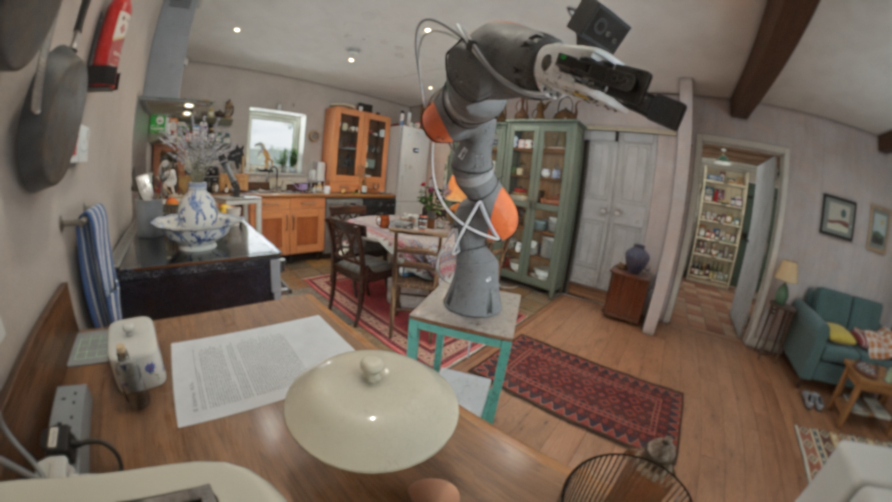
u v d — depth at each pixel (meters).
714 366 1.803
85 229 0.423
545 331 2.540
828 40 0.545
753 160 3.335
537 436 1.329
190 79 2.668
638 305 2.606
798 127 1.556
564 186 3.130
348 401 0.254
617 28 0.271
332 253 2.501
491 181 0.966
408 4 1.833
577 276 3.453
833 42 0.518
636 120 2.835
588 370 1.925
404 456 0.220
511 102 3.909
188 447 0.244
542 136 3.257
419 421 0.250
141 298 0.677
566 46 0.277
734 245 3.804
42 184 0.199
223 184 3.062
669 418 1.333
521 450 0.338
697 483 0.820
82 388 0.206
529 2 1.633
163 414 0.274
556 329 2.592
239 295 0.940
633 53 1.968
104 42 0.368
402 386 0.286
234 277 0.919
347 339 0.584
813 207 1.518
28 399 0.097
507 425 1.416
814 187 1.493
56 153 0.219
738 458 0.853
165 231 0.813
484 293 1.091
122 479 0.065
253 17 1.892
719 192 4.096
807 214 1.579
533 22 1.887
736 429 1.071
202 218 0.912
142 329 0.350
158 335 0.438
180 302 0.781
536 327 2.613
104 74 0.394
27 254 0.184
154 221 0.839
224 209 1.457
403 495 0.262
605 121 3.082
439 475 0.295
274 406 0.364
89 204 0.521
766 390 1.312
